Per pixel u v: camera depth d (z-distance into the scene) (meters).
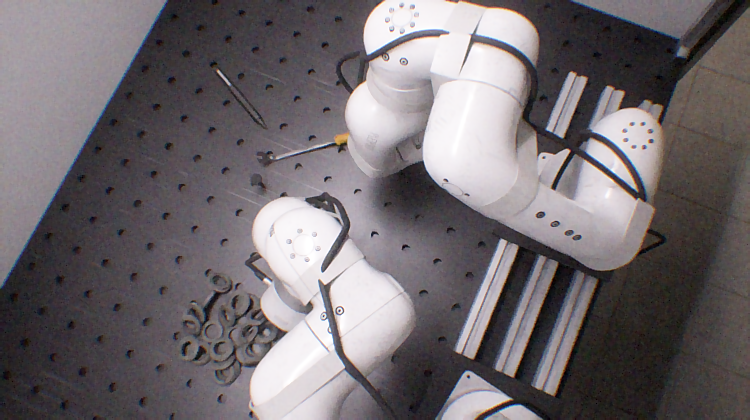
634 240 0.619
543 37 1.016
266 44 1.035
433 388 0.861
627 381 1.676
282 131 0.998
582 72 0.999
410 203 0.961
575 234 0.588
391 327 0.551
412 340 0.913
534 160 0.568
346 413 0.893
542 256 0.903
